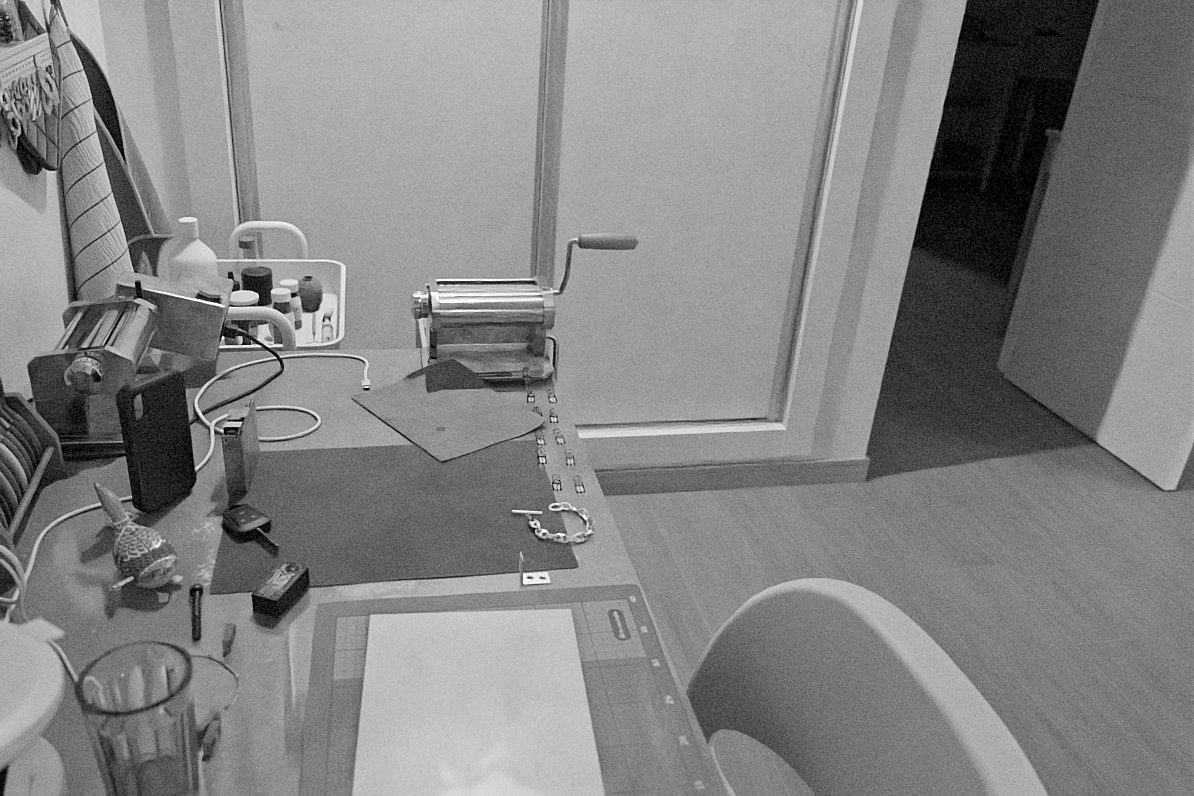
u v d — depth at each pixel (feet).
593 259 7.675
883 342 8.520
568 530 3.753
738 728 3.438
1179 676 6.964
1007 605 7.570
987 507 8.868
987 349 12.336
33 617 3.102
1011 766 2.482
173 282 4.622
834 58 7.335
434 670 2.966
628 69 7.075
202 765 2.630
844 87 7.411
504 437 4.360
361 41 6.726
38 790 2.419
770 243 7.940
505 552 3.590
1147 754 6.260
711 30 7.077
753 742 6.110
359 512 3.748
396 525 3.691
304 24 6.603
